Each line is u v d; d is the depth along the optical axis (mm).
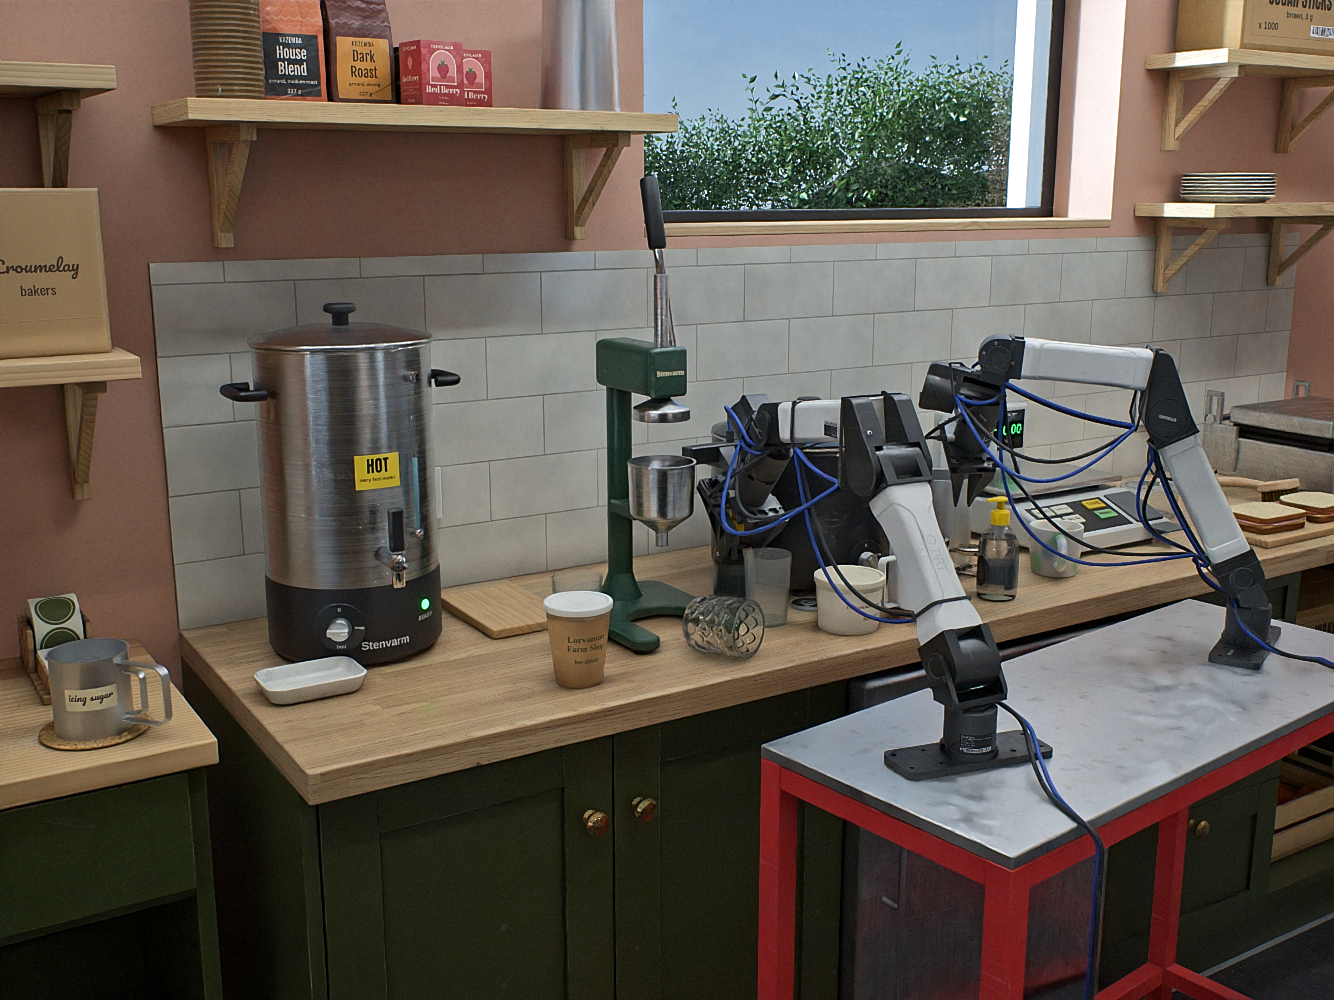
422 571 1884
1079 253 2870
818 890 2038
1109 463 3045
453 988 1738
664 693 1770
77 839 1562
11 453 1857
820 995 2082
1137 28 2851
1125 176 2914
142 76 1857
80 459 1839
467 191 2135
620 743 1795
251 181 1958
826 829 2023
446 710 1709
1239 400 3251
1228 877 2627
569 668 1776
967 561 2380
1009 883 1422
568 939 1810
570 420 2297
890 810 1540
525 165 2178
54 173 1735
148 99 1866
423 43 1875
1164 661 1997
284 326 2013
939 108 8519
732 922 1969
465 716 1690
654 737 1823
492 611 2055
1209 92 2840
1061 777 1604
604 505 2364
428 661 1886
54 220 1661
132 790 1585
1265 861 2671
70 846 1559
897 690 1992
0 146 1782
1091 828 1473
